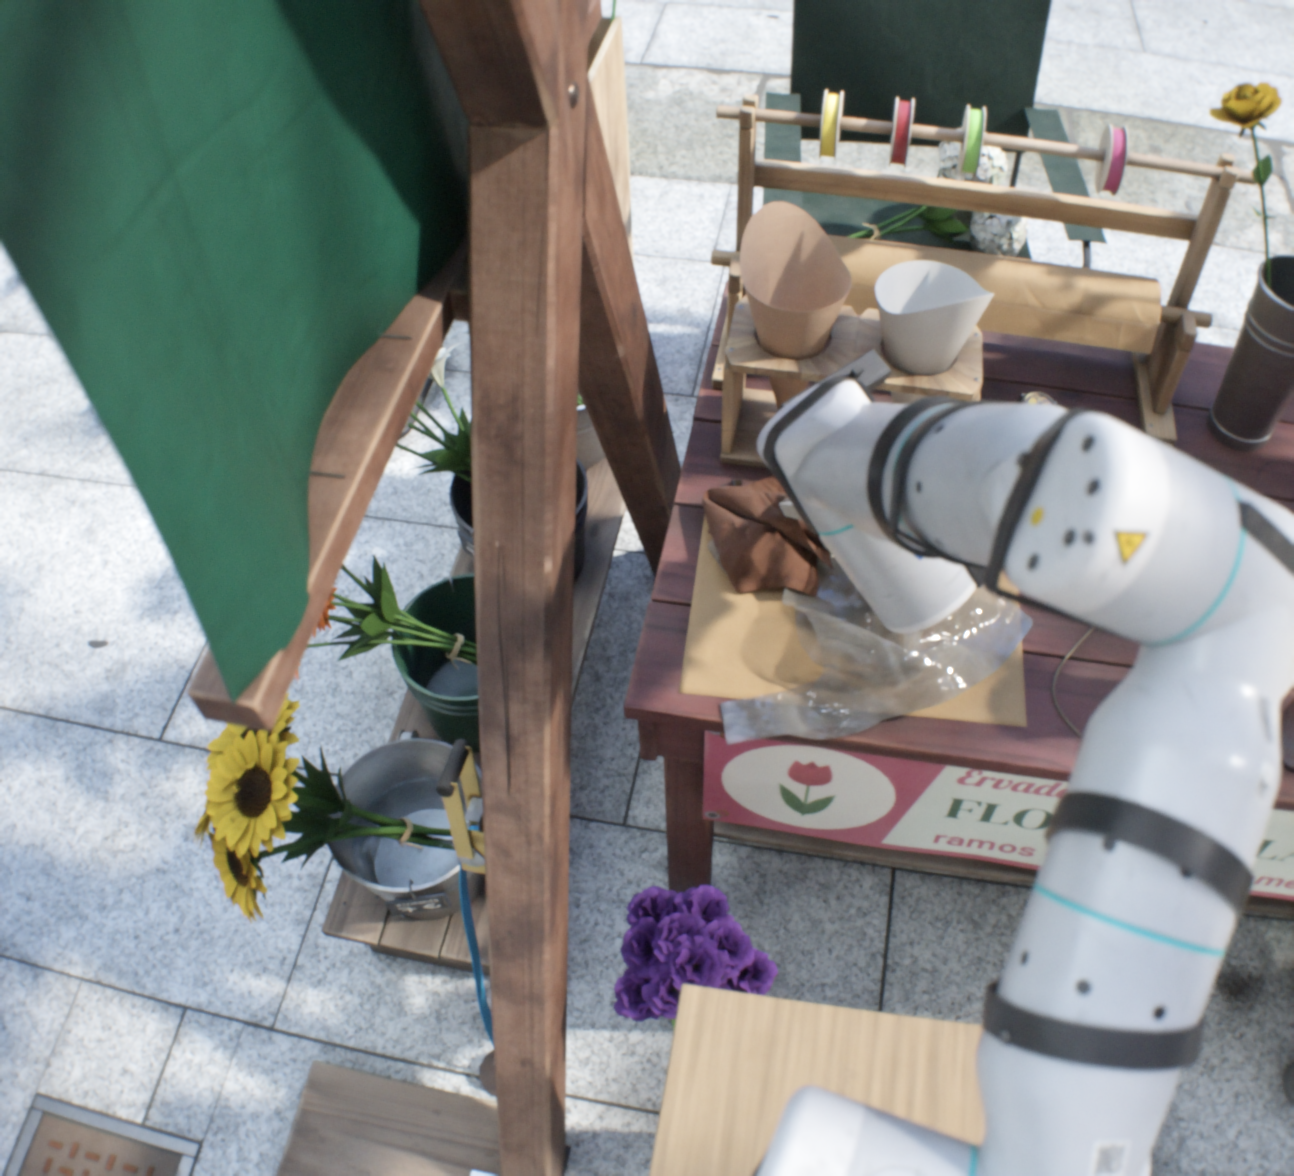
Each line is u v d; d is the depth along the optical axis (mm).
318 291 783
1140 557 525
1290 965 1730
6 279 2947
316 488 795
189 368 592
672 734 1312
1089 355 1559
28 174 433
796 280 1340
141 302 538
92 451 2519
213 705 700
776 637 1286
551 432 948
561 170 852
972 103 2189
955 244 2246
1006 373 1539
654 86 3404
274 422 736
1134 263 2830
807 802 1371
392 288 880
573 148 877
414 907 1485
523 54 739
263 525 672
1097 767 557
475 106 807
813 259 1317
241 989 1770
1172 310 1390
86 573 2301
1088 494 528
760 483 1415
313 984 1775
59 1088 1668
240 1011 1748
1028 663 1255
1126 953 520
